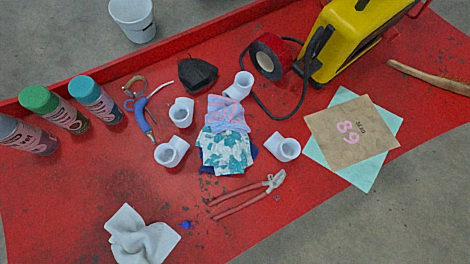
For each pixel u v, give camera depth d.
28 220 0.712
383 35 0.779
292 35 0.943
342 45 0.664
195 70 0.820
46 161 0.764
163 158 0.753
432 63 0.914
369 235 1.563
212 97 0.814
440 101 0.866
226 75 0.879
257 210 0.733
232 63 0.896
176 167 0.768
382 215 1.604
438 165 1.723
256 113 0.835
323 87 0.874
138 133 0.800
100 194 0.736
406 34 0.955
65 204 0.725
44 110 0.628
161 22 2.053
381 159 0.792
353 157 0.791
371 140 0.812
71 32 1.994
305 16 0.974
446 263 1.542
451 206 1.641
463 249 1.571
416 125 0.835
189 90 0.825
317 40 0.605
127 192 0.740
